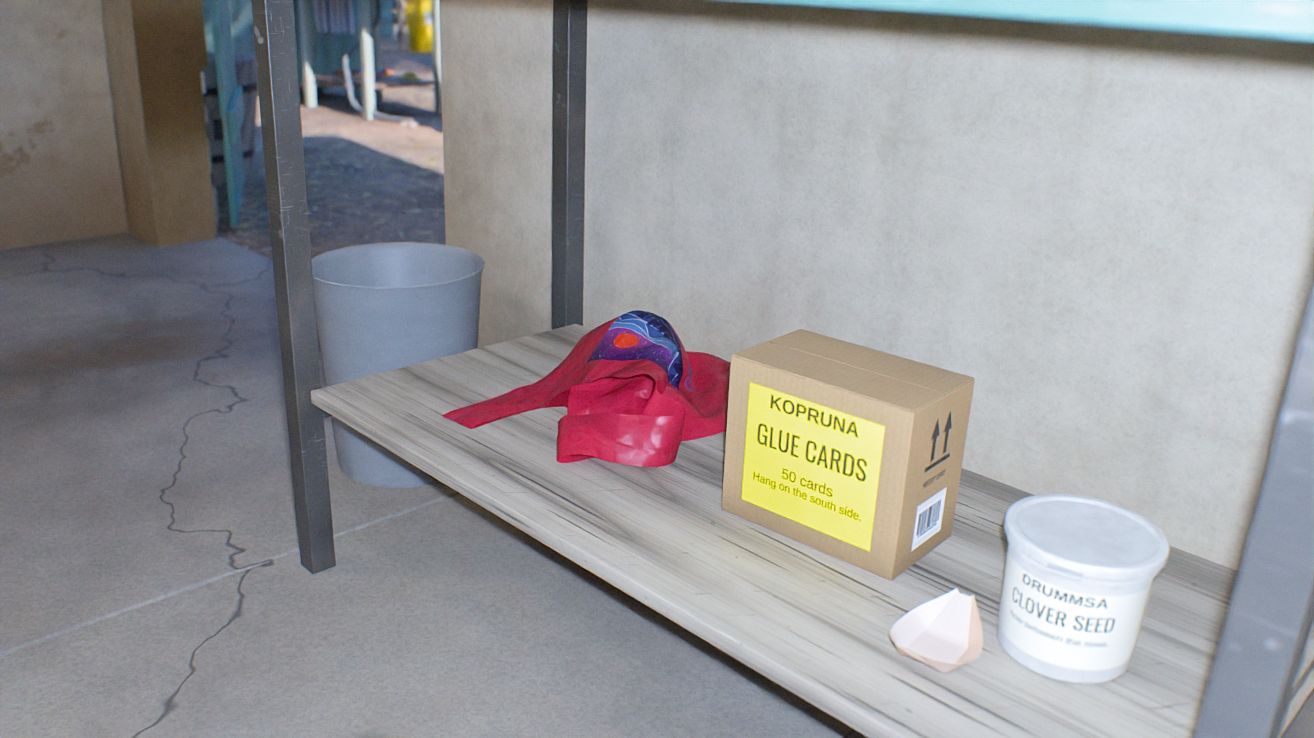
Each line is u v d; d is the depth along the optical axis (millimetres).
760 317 1456
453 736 1151
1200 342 1043
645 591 952
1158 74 1013
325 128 5418
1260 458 1024
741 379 1036
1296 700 1046
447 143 1893
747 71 1376
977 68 1148
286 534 1547
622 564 988
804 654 864
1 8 2829
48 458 1749
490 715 1186
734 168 1429
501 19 1709
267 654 1275
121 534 1527
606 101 1578
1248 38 949
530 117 1712
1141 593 813
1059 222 1120
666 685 1249
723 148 1435
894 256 1279
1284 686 549
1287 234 963
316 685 1223
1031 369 1182
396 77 6210
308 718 1168
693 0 1415
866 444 955
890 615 922
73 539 1507
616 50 1539
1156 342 1074
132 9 2837
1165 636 902
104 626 1312
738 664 1292
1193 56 987
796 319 1411
